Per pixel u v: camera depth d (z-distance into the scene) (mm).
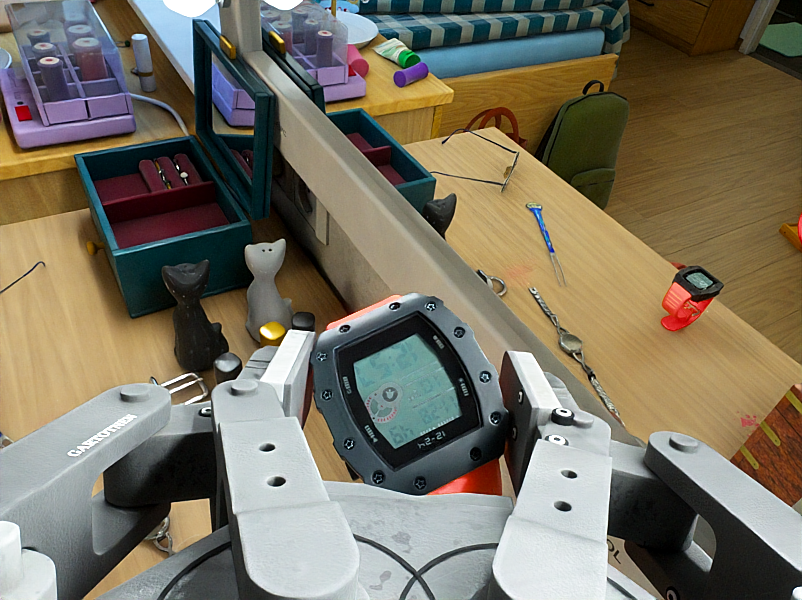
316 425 543
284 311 591
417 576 75
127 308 604
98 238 691
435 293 397
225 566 74
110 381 552
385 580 74
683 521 113
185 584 70
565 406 139
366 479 136
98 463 94
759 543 90
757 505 98
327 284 680
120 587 70
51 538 87
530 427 129
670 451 113
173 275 504
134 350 581
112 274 652
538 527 74
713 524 99
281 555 64
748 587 91
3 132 736
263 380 126
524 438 132
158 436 108
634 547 119
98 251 675
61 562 89
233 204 629
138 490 110
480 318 361
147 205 640
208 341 553
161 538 449
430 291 402
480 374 148
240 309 635
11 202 730
